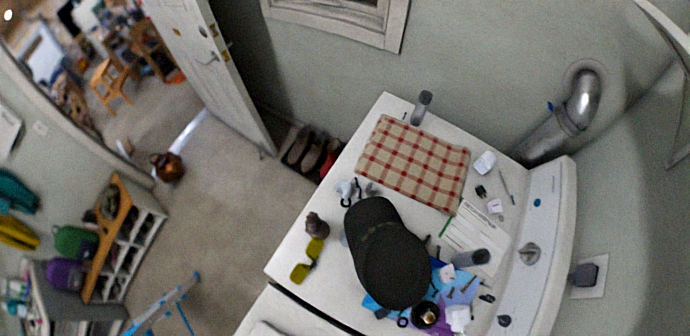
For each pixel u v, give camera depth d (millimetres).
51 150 522
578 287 310
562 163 468
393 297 385
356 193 587
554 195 452
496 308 427
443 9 528
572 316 276
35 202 410
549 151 529
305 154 1672
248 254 1340
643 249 150
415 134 661
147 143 1734
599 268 269
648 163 196
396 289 390
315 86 1223
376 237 412
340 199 580
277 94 1543
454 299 457
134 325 653
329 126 1526
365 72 937
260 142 1541
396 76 862
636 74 214
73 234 620
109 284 886
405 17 609
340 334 428
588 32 279
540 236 434
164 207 1452
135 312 1013
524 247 448
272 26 964
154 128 1817
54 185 575
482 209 563
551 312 284
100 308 740
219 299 1183
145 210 1186
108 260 971
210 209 1468
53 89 994
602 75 318
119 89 1747
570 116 412
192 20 657
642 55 167
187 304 1134
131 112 1947
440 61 689
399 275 398
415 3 560
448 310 421
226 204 1490
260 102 1801
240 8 939
